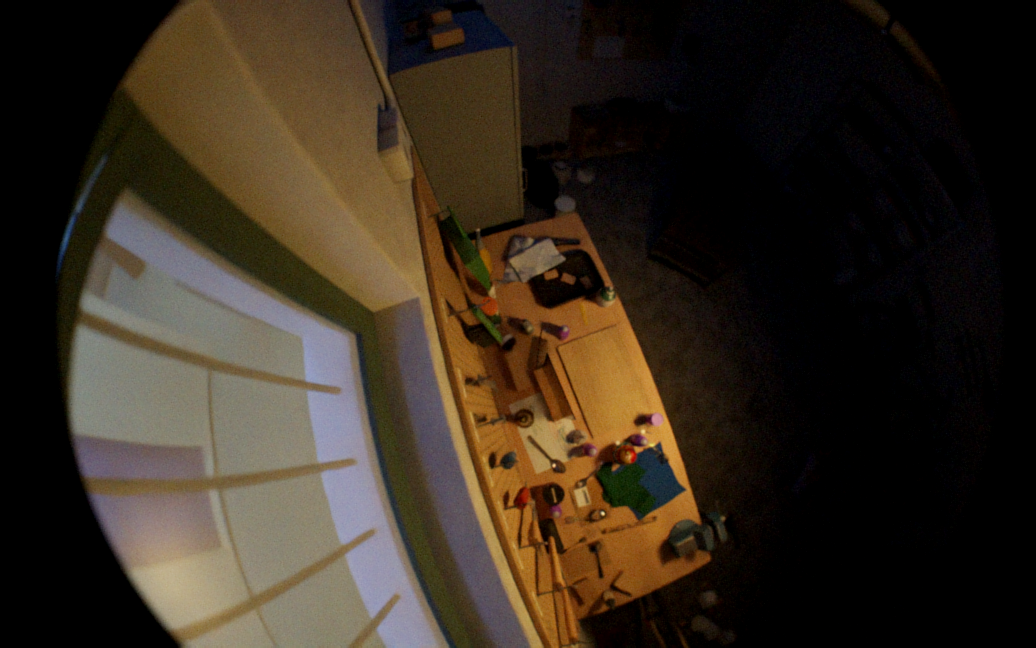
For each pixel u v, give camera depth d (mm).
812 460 1734
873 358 1992
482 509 416
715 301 2227
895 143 1084
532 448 1061
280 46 130
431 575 322
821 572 1340
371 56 421
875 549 789
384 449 367
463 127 869
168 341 106
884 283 1721
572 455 1051
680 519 950
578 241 1321
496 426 820
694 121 2433
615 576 882
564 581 651
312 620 122
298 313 282
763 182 2754
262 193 196
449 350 535
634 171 2693
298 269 288
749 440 1848
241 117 125
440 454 419
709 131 3030
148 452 68
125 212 66
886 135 1143
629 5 1438
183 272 127
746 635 1236
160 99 61
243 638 58
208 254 155
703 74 2179
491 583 350
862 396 1890
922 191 990
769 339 2113
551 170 2362
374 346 458
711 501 1714
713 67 2087
